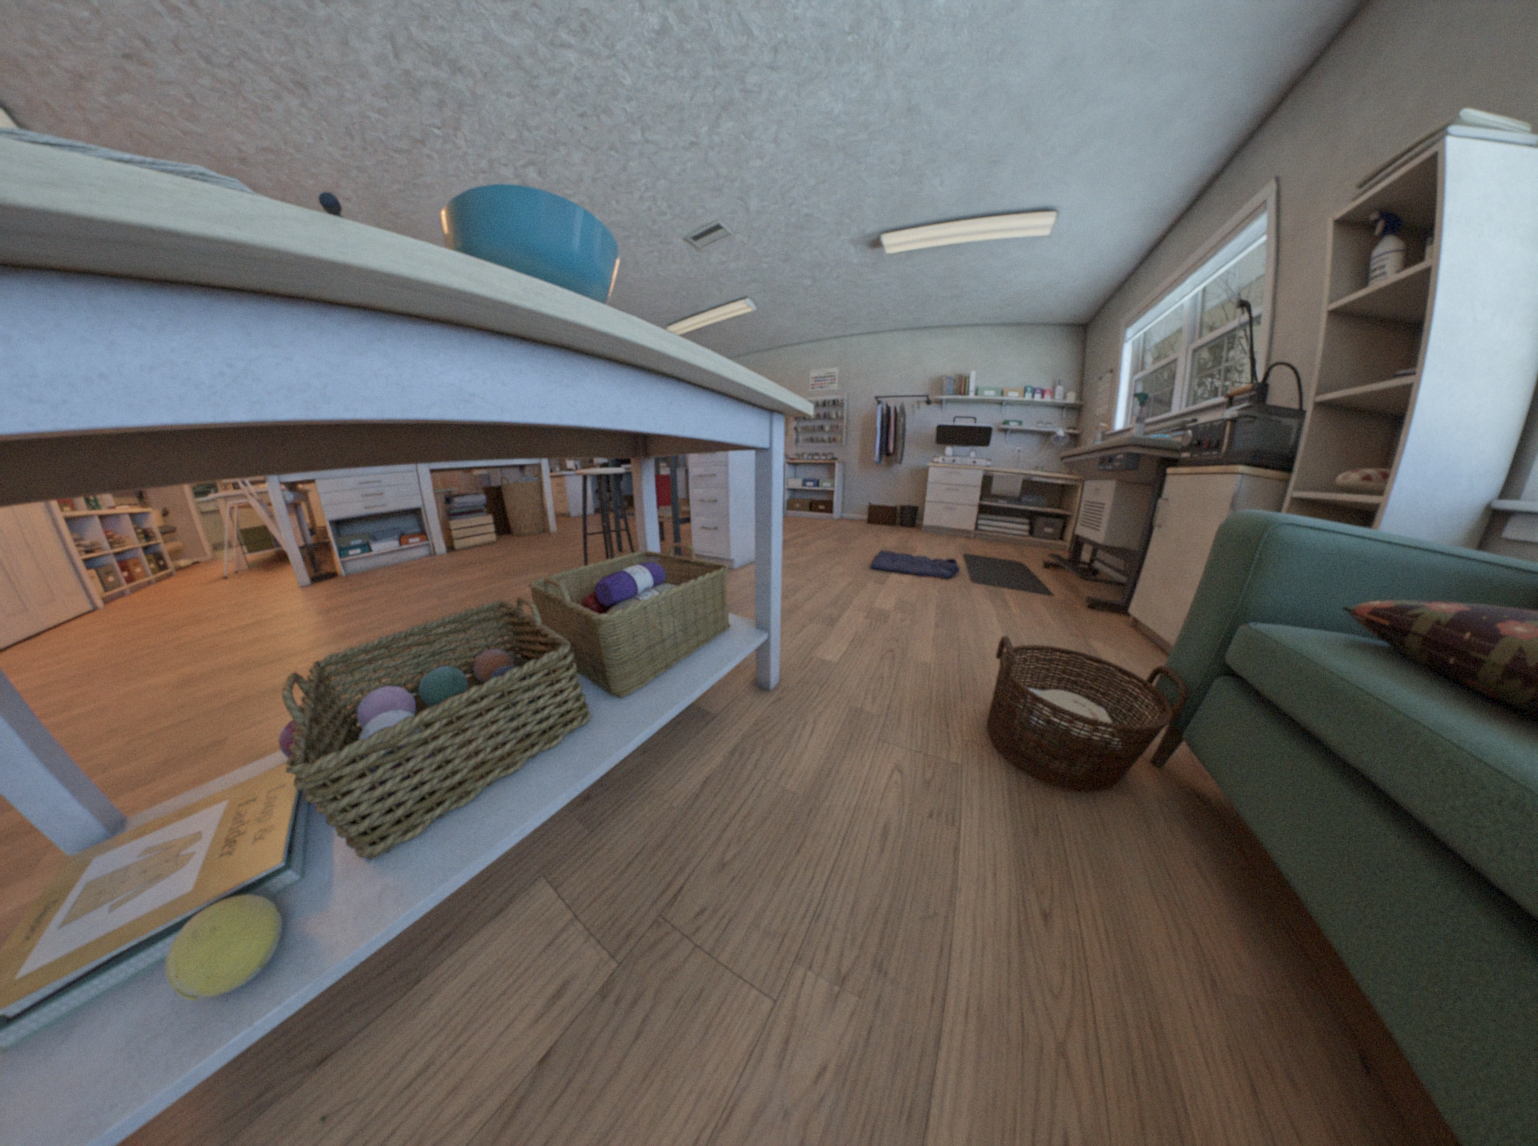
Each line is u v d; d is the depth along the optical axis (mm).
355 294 109
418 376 164
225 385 73
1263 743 244
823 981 264
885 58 671
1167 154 682
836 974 271
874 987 254
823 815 495
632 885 364
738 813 498
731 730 697
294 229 62
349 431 314
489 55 501
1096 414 2323
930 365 3345
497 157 946
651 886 367
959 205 1420
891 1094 158
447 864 218
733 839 450
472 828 262
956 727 687
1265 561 293
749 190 1463
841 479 4216
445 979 200
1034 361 2784
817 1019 227
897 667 946
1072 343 2529
